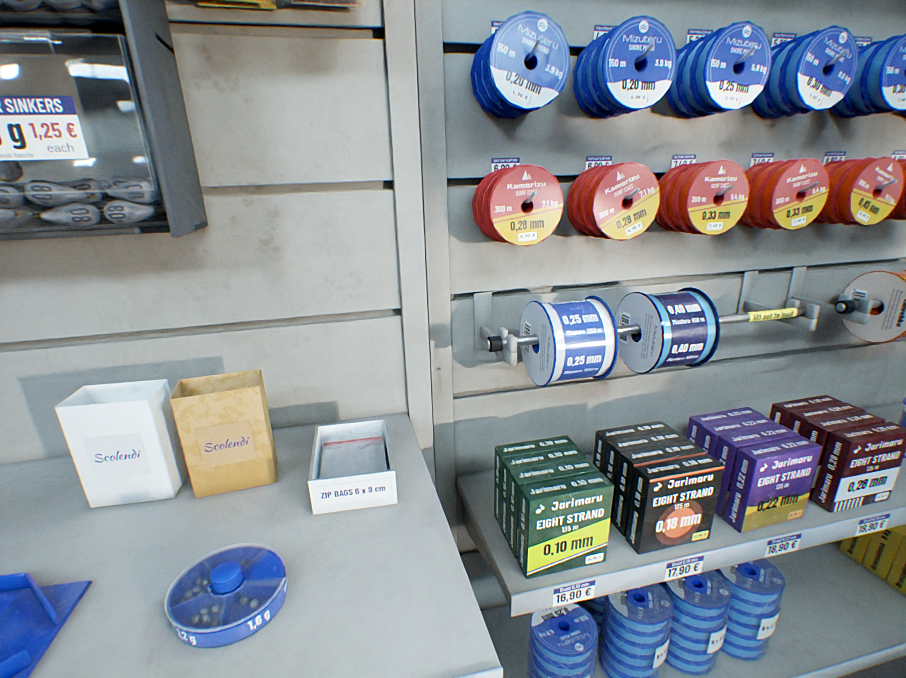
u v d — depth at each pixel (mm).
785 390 830
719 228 606
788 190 612
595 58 524
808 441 588
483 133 574
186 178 432
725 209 599
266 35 463
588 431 761
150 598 347
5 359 495
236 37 448
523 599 519
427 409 620
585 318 546
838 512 622
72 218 389
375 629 318
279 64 463
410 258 549
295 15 453
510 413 717
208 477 455
